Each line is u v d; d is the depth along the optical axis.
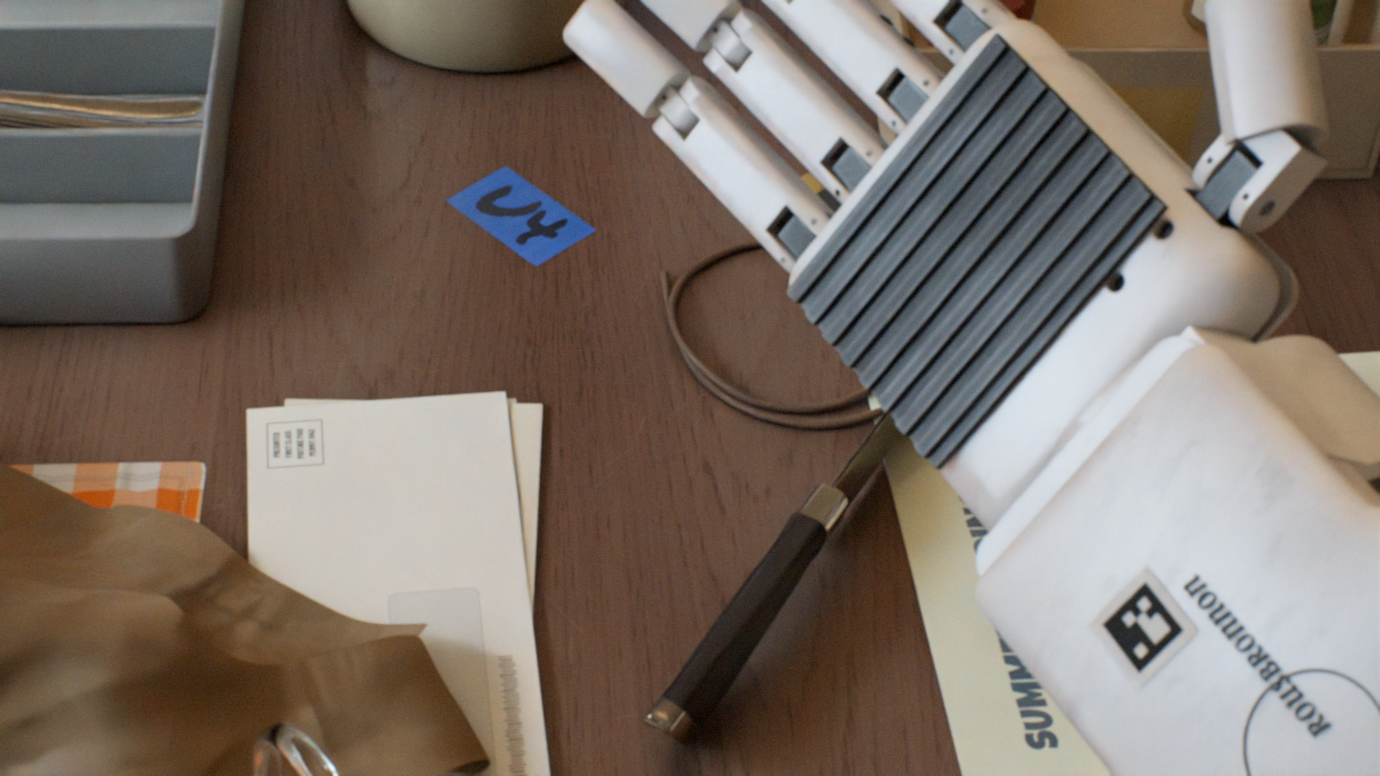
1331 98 1.124
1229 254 0.488
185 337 1.055
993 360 0.509
